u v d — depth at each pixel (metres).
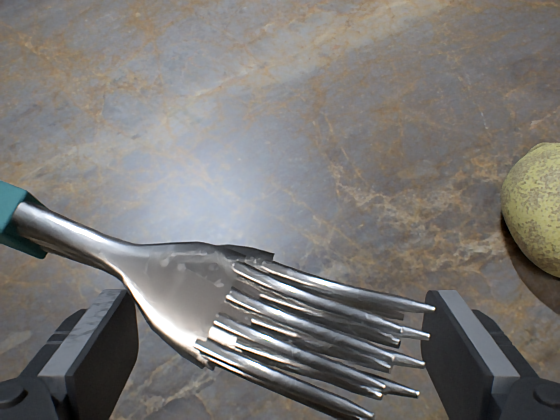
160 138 0.370
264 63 0.403
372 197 0.347
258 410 0.285
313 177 0.355
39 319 0.309
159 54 0.407
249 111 0.381
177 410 0.286
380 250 0.329
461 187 0.351
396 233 0.335
